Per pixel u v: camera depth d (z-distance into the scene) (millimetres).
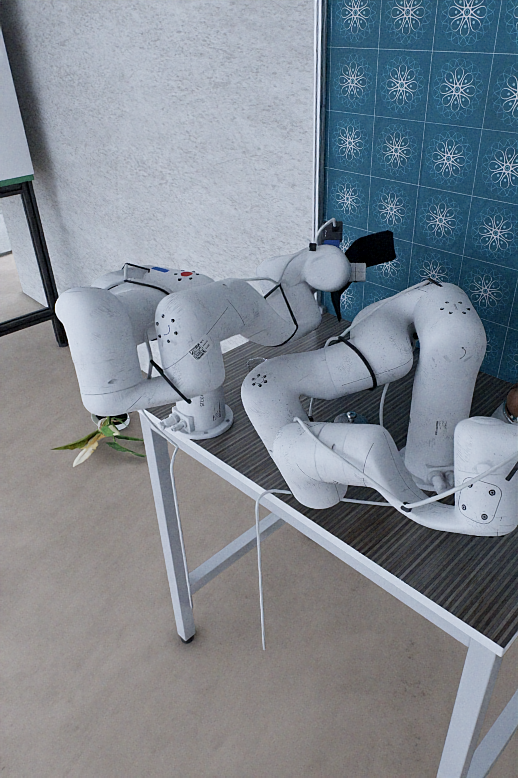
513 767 1442
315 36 1291
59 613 1843
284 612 1821
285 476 880
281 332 949
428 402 972
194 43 1837
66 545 2070
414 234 1337
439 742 1495
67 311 778
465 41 1098
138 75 2103
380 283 1460
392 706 1573
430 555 925
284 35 1579
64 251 3149
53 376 2998
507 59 1060
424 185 1272
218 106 1867
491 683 882
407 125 1244
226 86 1808
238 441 1174
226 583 1916
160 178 2249
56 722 1566
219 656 1707
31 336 3361
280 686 1628
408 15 1152
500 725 1309
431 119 1203
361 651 1706
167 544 1522
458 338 889
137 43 2038
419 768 1447
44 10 2384
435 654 1691
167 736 1527
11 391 2895
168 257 2423
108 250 2781
